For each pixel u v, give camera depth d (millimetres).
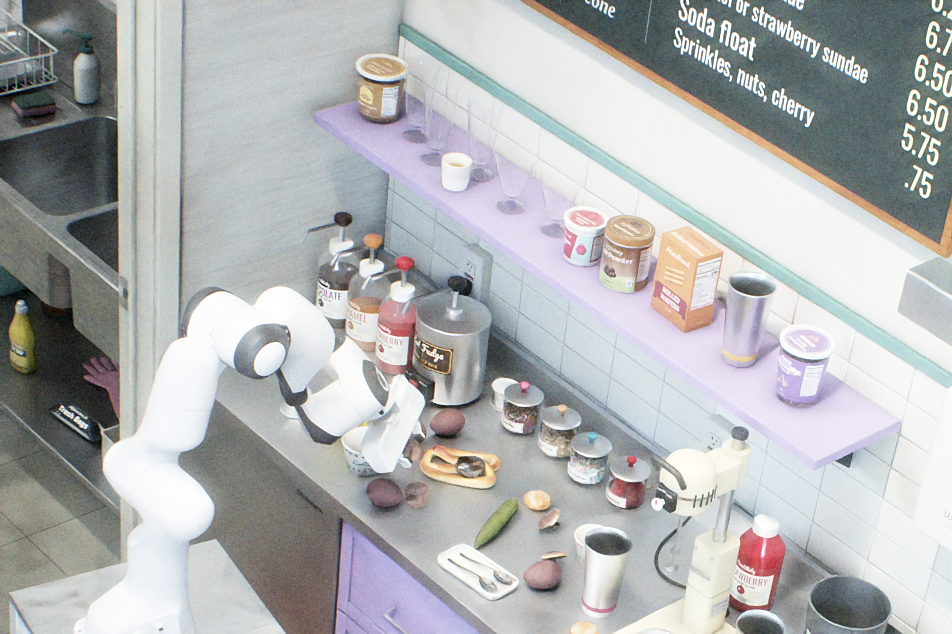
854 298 4264
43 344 6066
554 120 4704
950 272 2520
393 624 4590
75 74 5750
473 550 4547
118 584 4159
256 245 5003
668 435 4791
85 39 5709
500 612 4421
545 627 4407
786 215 4317
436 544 4561
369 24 4898
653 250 4618
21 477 5950
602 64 4545
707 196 4458
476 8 4768
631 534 4694
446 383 4904
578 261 4505
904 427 4276
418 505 4637
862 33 3963
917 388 4216
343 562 4719
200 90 4650
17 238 5486
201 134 4715
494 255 5009
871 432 4200
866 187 4084
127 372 5054
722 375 4275
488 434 4901
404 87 5032
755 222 4385
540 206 4685
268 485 4857
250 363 3894
